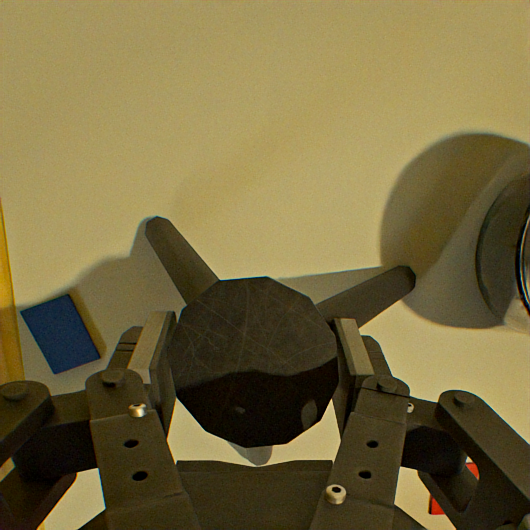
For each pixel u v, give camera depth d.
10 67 0.180
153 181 0.196
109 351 0.221
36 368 0.223
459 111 0.191
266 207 0.201
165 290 0.212
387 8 0.178
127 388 0.105
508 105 0.191
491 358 0.230
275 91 0.186
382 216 0.204
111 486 0.075
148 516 0.068
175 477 0.078
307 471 0.092
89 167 0.193
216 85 0.185
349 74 0.185
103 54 0.180
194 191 0.198
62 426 0.102
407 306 0.219
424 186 0.201
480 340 0.226
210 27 0.178
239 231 0.204
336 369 0.132
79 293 0.211
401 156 0.196
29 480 0.108
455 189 0.202
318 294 0.215
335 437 0.242
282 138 0.192
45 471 0.106
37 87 0.183
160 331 0.129
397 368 0.230
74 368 0.223
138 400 0.102
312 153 0.195
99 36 0.178
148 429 0.087
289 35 0.180
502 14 0.180
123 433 0.085
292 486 0.088
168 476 0.078
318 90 0.187
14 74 0.181
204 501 0.083
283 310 0.125
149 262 0.208
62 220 0.200
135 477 0.079
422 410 0.119
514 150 0.197
